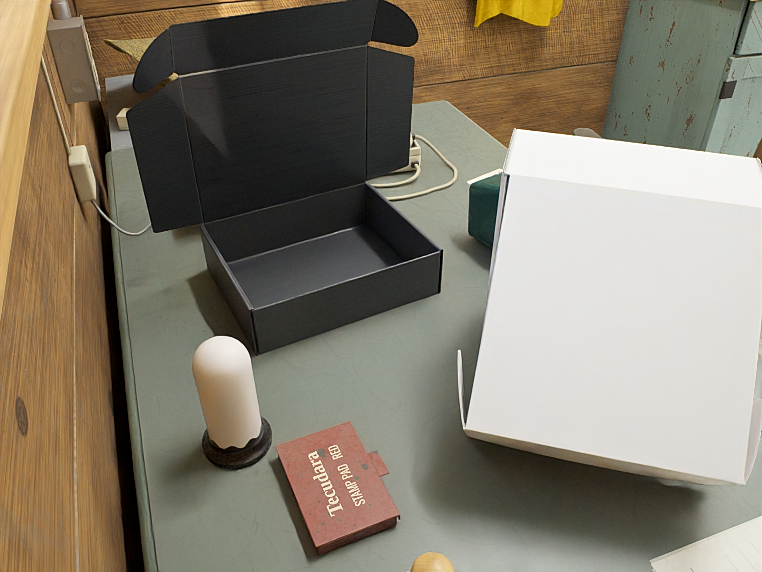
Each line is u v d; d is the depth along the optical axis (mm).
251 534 533
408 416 638
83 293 687
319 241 890
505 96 2022
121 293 802
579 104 2146
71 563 390
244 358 542
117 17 1499
